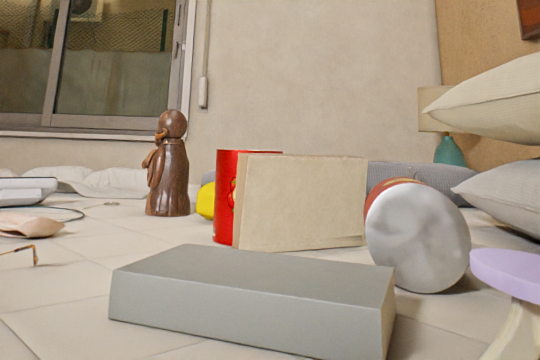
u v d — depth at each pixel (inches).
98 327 12.02
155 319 12.06
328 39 97.56
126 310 12.38
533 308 9.79
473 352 11.34
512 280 9.61
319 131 92.26
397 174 41.71
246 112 94.36
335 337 10.55
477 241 25.75
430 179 41.08
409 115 91.93
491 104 24.41
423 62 94.77
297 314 10.95
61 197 38.36
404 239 16.36
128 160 93.24
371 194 19.68
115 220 28.25
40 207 32.03
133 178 45.41
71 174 46.63
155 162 31.46
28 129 99.00
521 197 23.57
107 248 20.85
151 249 20.97
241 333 11.26
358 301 10.94
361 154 90.44
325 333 10.64
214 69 97.42
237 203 21.02
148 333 11.76
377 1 99.22
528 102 21.29
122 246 21.35
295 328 10.88
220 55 98.21
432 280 15.82
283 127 92.98
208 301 11.73
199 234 24.84
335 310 10.72
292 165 21.91
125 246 21.37
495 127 25.07
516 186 24.38
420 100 74.35
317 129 92.40
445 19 91.62
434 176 41.23
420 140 90.42
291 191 21.75
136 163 92.96
